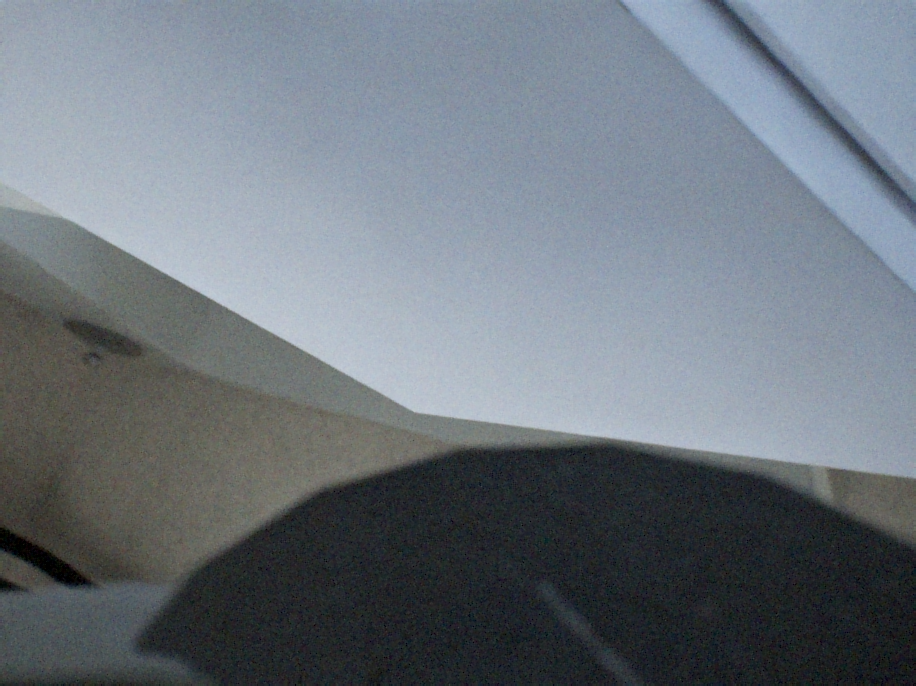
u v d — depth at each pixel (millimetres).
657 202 90
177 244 146
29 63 108
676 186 87
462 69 81
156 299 978
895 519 863
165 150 117
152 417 1120
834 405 119
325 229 122
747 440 141
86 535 1101
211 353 1042
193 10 87
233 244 138
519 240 107
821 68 72
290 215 122
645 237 97
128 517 1092
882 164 78
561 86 79
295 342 173
